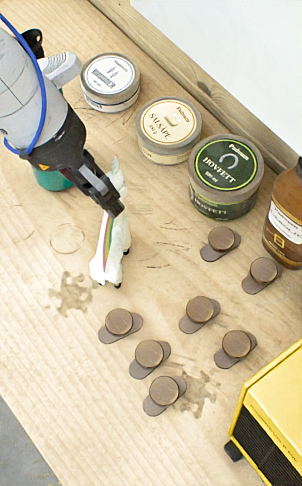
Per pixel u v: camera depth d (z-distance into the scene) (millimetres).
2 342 871
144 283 906
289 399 588
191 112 990
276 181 796
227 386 834
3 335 876
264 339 862
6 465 1627
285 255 879
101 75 1038
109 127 1038
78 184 736
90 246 936
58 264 924
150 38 1072
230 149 918
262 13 434
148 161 1004
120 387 837
